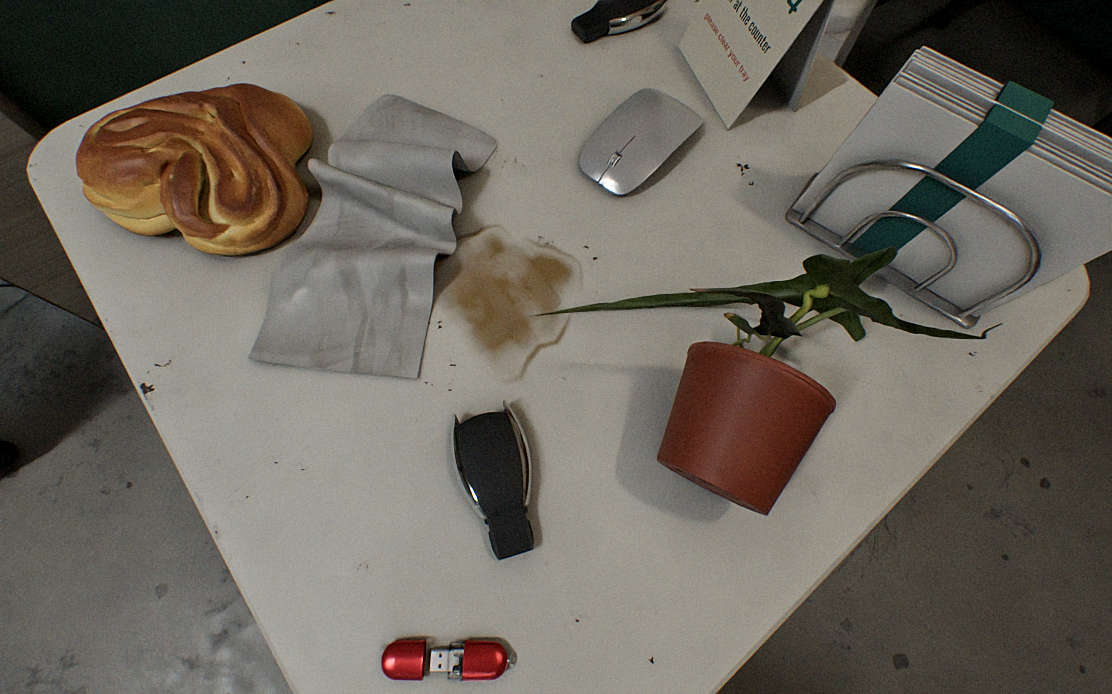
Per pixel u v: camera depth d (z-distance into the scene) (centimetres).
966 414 34.4
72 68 69.5
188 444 32.3
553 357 35.1
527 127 42.5
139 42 71.7
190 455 32.0
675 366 35.1
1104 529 101.0
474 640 28.4
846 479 32.6
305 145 39.4
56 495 97.9
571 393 34.2
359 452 32.4
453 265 37.5
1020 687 90.7
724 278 37.7
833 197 36.7
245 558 30.0
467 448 31.1
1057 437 107.6
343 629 28.8
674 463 27.6
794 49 40.3
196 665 88.4
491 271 37.4
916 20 153.8
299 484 31.6
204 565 94.2
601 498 31.8
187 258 37.1
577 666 28.4
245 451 32.2
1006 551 99.0
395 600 29.4
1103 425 108.9
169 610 91.4
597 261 38.0
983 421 108.4
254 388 33.7
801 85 41.3
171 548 95.1
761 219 39.8
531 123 42.7
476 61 45.1
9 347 108.5
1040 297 37.9
